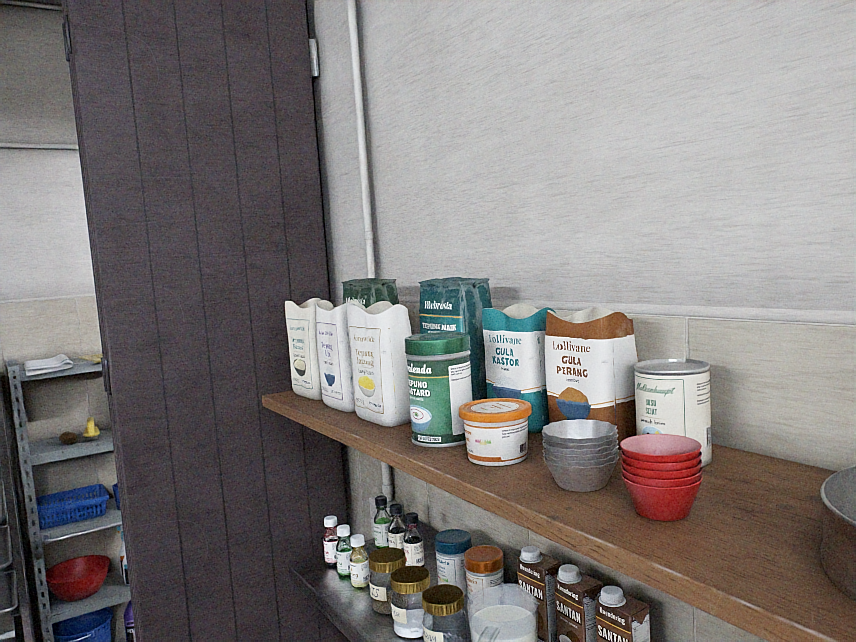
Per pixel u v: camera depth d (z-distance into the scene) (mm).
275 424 1509
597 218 880
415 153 1231
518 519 618
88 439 2878
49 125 2923
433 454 788
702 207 749
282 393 1219
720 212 731
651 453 600
